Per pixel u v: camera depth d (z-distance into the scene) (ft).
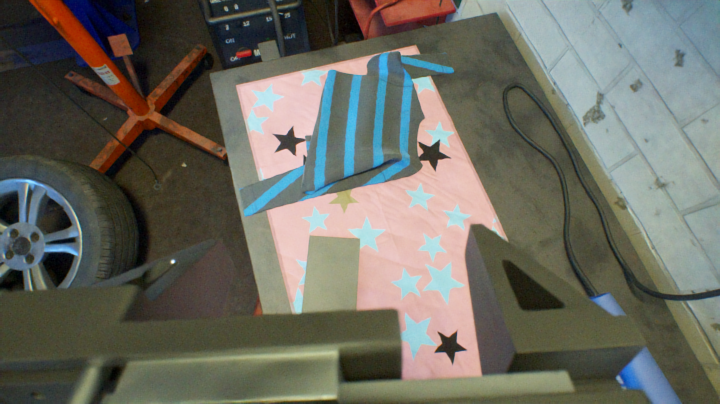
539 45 2.383
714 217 1.635
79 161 5.112
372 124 2.111
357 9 3.947
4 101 5.384
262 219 1.923
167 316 0.295
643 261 2.067
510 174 2.100
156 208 4.933
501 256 0.366
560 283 0.337
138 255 4.698
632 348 0.292
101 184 4.091
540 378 0.222
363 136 2.067
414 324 1.774
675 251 1.862
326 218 1.940
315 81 2.251
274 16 3.705
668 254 1.905
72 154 5.143
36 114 5.336
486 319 0.364
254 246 1.870
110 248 3.855
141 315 0.262
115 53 4.767
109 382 0.245
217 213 4.957
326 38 6.142
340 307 1.772
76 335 0.232
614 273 1.925
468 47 2.420
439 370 1.697
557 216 2.023
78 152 5.159
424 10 3.180
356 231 1.924
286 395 0.206
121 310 0.246
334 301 1.780
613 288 1.896
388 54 2.187
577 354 0.296
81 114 5.377
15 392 0.253
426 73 2.309
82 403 0.217
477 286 0.389
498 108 2.259
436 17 3.378
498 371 0.336
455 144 2.145
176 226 4.861
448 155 2.116
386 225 1.944
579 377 0.327
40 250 3.865
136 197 4.972
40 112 5.351
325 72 2.279
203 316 0.356
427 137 2.151
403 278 1.849
